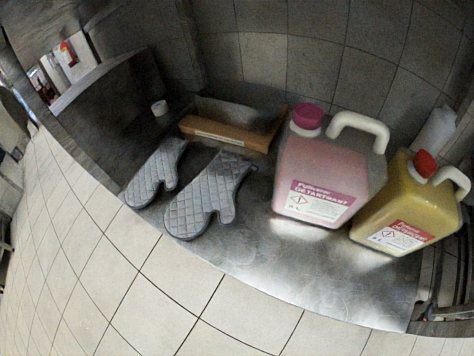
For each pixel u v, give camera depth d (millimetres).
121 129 744
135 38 703
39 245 667
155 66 753
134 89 713
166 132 712
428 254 408
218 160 520
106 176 478
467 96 136
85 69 1187
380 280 293
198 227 418
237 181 482
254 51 570
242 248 402
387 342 285
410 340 241
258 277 360
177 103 798
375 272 308
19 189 982
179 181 532
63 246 656
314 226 404
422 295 328
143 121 762
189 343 420
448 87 210
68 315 440
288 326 425
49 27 217
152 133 692
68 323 414
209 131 586
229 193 459
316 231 397
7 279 472
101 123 629
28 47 201
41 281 525
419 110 359
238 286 522
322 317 419
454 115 191
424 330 132
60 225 736
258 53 570
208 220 434
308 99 635
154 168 540
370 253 337
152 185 505
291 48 493
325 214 333
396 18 196
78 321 432
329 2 286
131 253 619
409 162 193
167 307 497
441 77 212
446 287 282
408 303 230
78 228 711
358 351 309
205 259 397
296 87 619
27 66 368
